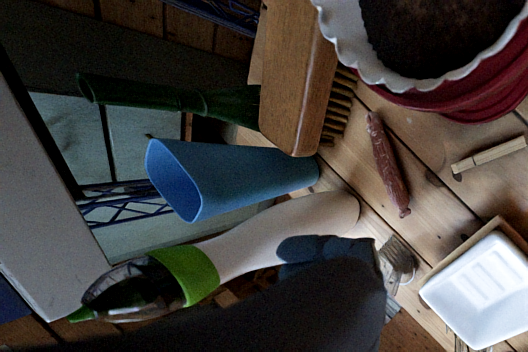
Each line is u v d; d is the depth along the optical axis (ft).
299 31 0.432
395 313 4.601
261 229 0.467
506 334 0.506
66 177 1.086
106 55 2.027
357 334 0.166
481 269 0.563
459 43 0.264
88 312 0.293
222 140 3.356
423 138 0.587
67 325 3.592
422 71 0.297
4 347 3.163
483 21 0.248
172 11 2.556
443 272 0.506
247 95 0.581
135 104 0.429
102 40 2.101
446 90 0.272
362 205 0.742
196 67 2.681
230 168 0.500
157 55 2.413
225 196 0.487
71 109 1.688
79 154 1.897
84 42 1.972
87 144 1.889
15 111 0.538
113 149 2.038
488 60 0.238
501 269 0.542
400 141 0.621
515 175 0.539
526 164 0.522
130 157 2.174
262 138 0.796
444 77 0.234
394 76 0.305
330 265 0.175
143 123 2.060
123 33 2.311
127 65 2.099
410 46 0.281
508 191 0.558
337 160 0.713
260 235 0.461
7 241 0.578
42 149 0.584
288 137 0.538
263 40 0.653
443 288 0.596
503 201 0.571
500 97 0.473
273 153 0.613
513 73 0.230
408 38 0.277
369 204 0.733
